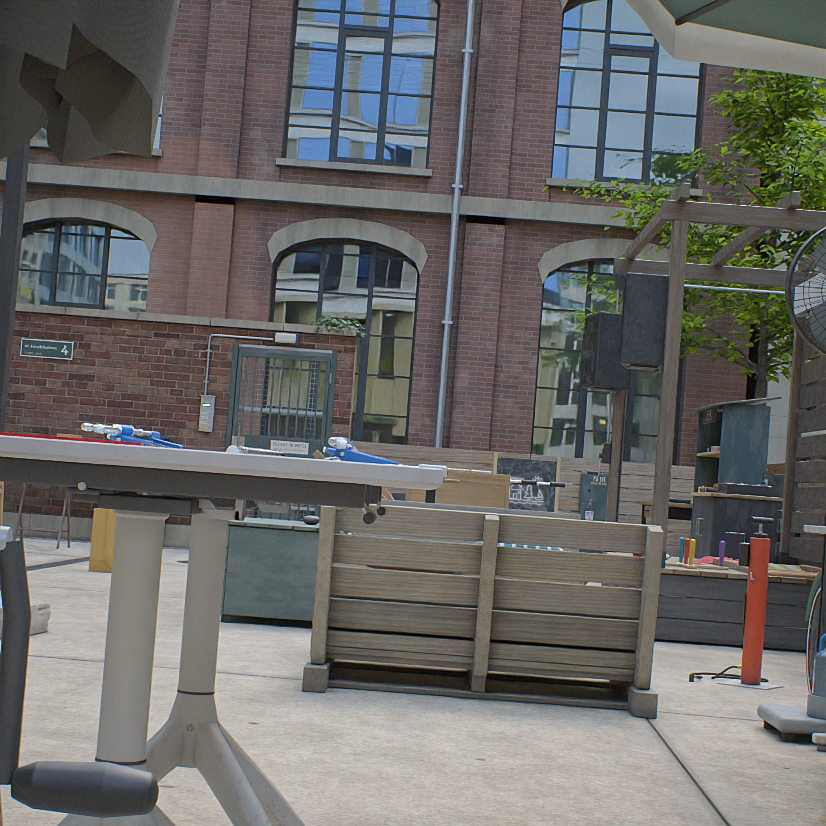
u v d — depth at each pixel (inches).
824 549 237.18
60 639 283.23
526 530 243.00
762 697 275.64
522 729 215.46
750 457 525.66
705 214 379.26
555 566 243.42
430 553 243.49
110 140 38.72
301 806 153.19
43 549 573.45
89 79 38.57
